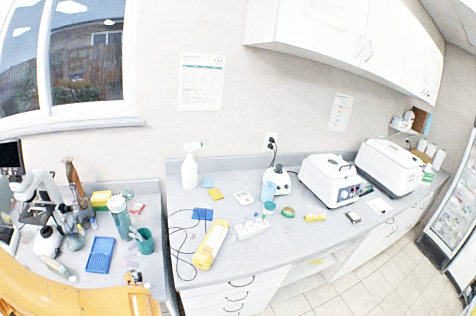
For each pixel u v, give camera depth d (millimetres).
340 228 803
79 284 487
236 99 959
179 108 885
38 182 526
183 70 804
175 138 953
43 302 101
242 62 874
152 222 859
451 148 1633
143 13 622
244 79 920
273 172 1005
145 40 685
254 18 686
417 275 1305
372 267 1499
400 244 1748
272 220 821
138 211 887
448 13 631
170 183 964
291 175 1187
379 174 1125
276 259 641
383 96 1317
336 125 1276
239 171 1155
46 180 591
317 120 1199
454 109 1511
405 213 1206
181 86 837
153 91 806
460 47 1052
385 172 1080
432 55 868
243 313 964
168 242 1300
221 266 594
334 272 1216
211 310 786
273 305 1202
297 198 983
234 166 1131
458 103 1423
